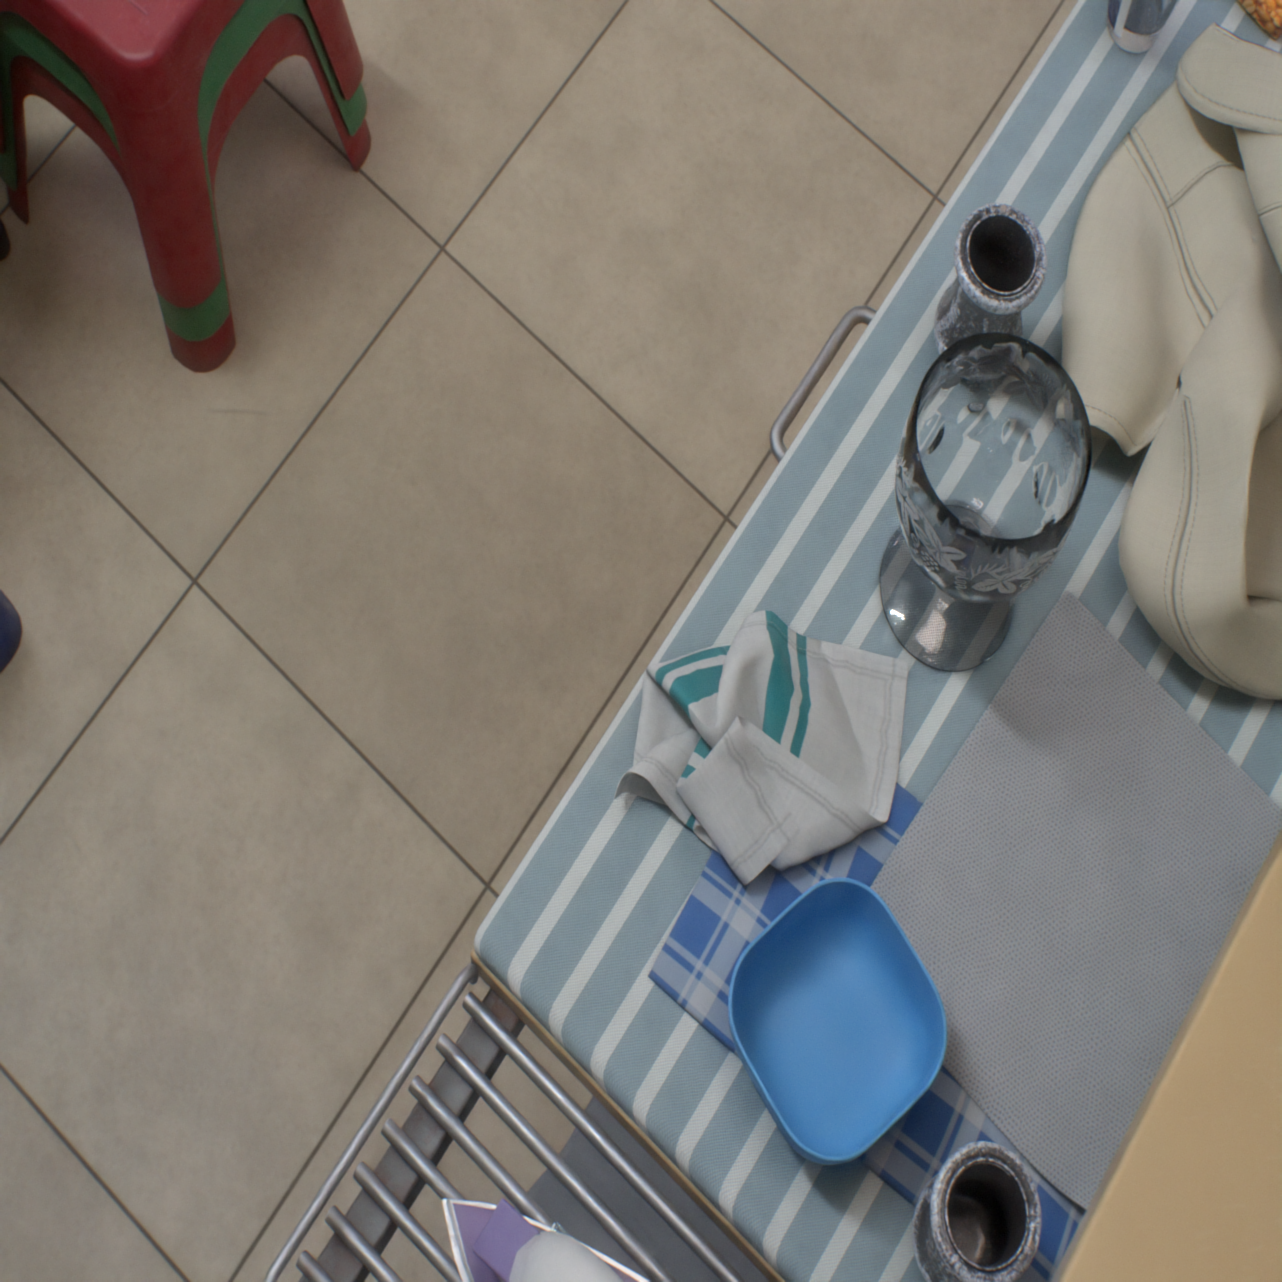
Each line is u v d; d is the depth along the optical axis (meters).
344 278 2.091
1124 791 1.060
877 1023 1.007
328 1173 1.793
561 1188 1.532
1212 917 1.040
